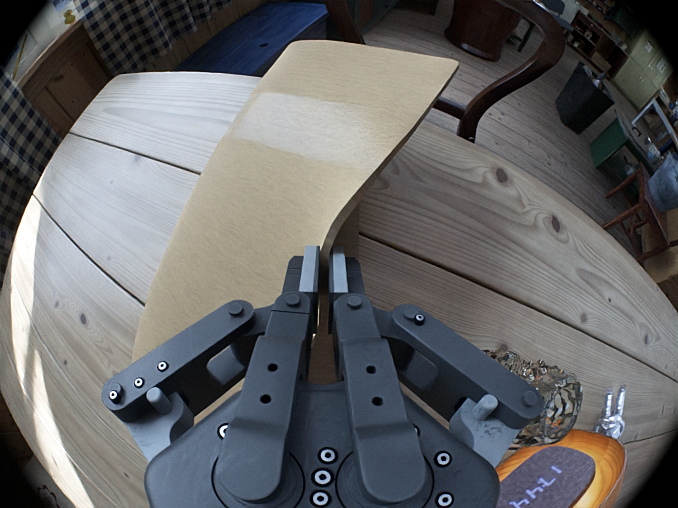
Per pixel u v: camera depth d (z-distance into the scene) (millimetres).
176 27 519
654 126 1743
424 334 77
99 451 141
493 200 232
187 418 57
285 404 51
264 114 177
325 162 141
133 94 281
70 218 218
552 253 218
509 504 99
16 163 223
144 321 147
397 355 86
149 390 51
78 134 265
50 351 168
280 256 145
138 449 152
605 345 188
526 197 236
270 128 169
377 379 58
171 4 425
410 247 216
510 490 113
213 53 744
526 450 156
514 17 1002
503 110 1290
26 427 113
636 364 174
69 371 165
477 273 210
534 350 190
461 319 199
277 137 163
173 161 238
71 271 199
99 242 210
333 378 180
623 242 1069
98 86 464
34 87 216
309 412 55
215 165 176
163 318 145
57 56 234
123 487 131
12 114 163
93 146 251
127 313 191
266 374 57
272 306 92
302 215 142
